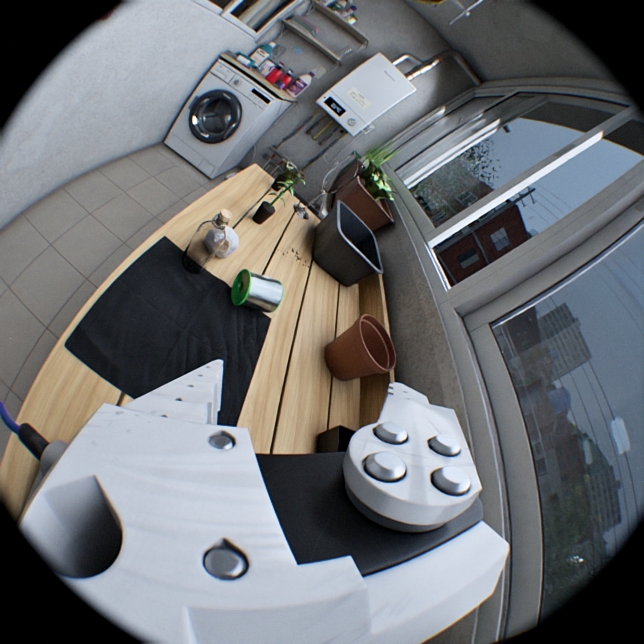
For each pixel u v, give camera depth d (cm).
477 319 44.5
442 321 46.4
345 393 42.8
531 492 19.7
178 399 5.1
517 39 43.7
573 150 34.4
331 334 48.3
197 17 44.5
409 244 68.9
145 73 58.9
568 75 36.3
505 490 21.9
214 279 32.9
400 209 90.0
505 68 78.4
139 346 20.9
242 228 43.1
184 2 29.6
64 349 13.9
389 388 10.2
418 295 54.5
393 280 65.0
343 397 41.9
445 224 64.4
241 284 33.5
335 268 57.4
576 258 30.5
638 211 17.6
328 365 42.3
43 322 49.8
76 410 12.8
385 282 67.2
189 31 51.8
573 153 35.0
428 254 62.2
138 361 20.1
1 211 28.2
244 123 135.1
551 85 47.8
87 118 49.8
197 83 107.7
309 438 32.1
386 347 44.9
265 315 37.5
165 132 131.8
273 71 116.1
